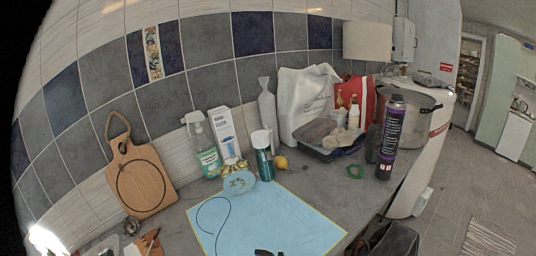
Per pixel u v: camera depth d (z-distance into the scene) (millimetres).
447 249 1208
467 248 1151
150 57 387
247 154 841
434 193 1793
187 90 539
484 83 2477
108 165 356
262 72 737
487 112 2306
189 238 448
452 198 1695
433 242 1297
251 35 623
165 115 509
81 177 279
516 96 1887
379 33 766
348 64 1128
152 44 371
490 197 1600
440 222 1461
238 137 779
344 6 886
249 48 645
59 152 179
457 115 3997
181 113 554
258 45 666
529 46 1244
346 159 786
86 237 290
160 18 346
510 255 916
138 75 380
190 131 606
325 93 885
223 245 442
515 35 1465
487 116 2331
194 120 558
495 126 2265
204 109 618
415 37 1597
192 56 500
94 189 333
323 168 738
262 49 688
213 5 456
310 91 787
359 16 1011
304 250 442
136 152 435
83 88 223
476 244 1159
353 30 795
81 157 273
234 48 601
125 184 413
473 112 2894
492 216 1369
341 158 794
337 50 1005
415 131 781
